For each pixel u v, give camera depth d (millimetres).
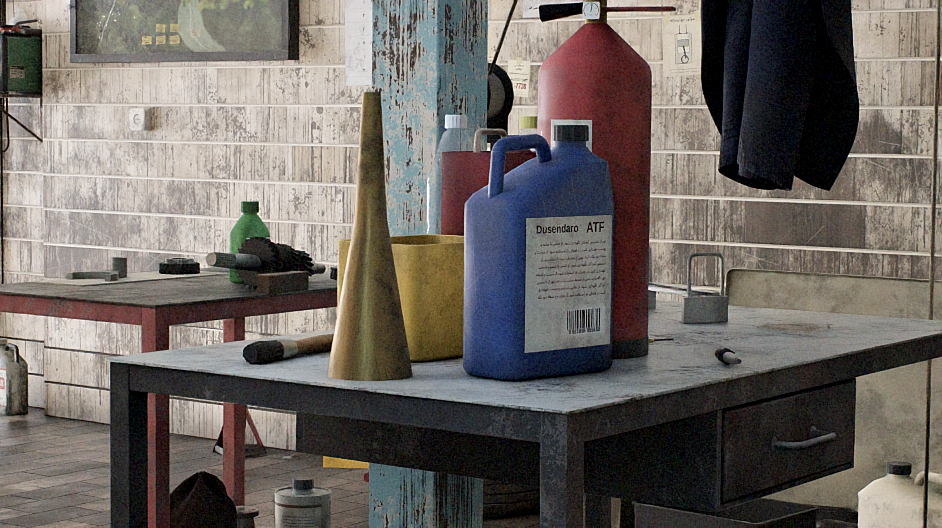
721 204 6023
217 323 7325
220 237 7292
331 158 6949
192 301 2921
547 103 2512
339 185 6933
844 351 2613
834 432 2593
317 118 6978
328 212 6970
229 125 7234
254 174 7173
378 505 3200
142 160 7515
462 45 3129
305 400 2274
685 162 6090
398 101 3130
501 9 6475
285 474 6671
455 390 2198
